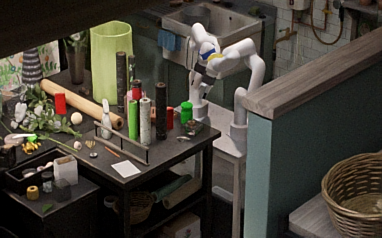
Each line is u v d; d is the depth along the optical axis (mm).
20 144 4575
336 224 2045
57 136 4662
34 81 5159
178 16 6512
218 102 6242
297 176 2166
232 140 4850
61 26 386
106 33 5117
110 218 4620
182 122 4818
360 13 5849
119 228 4403
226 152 4722
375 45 2342
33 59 5122
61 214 4226
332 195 2132
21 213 4275
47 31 380
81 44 5257
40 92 4993
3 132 4700
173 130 4750
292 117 2067
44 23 377
